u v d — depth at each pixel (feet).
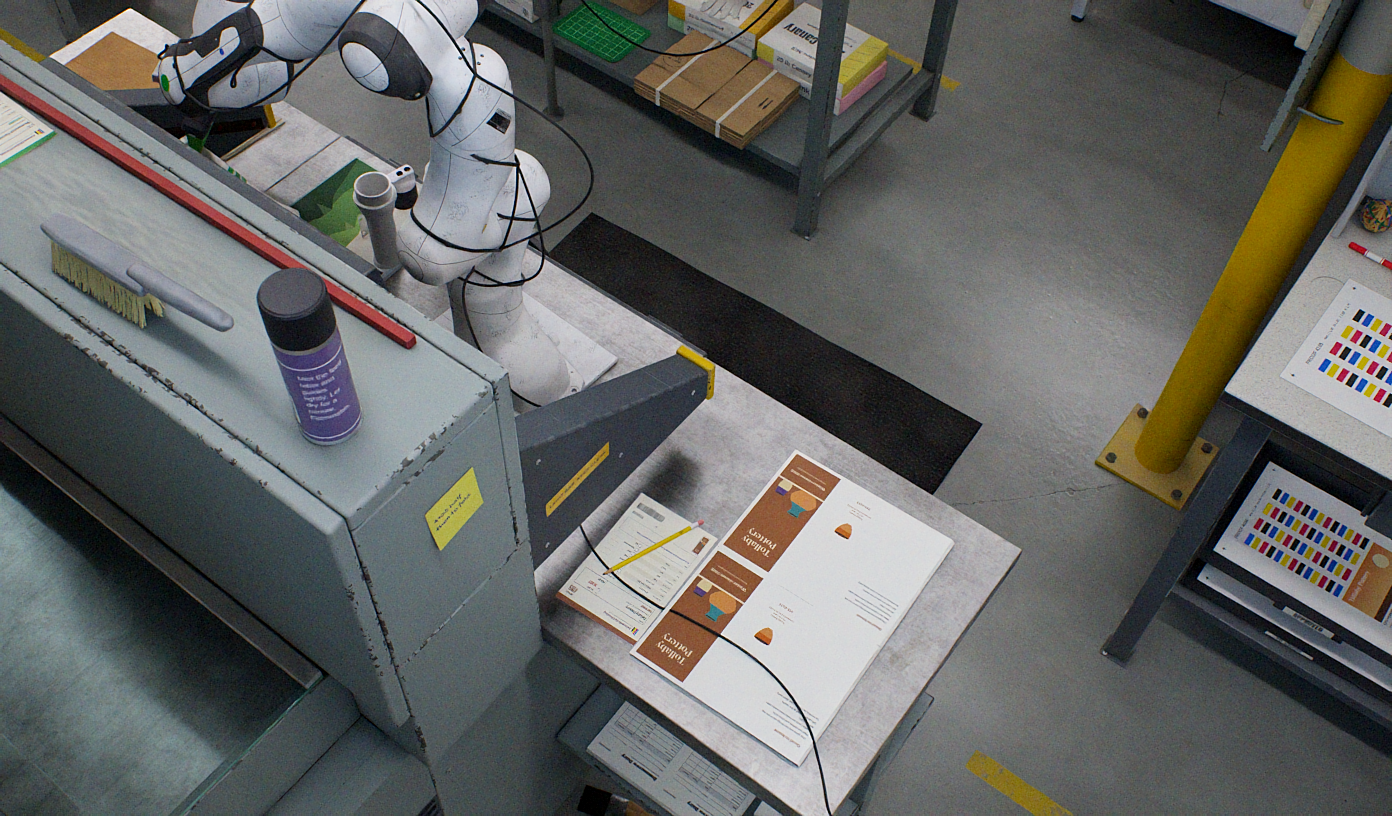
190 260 5.032
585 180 12.341
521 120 12.789
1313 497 9.274
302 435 4.580
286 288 4.102
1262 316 9.105
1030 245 12.033
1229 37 13.861
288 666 5.734
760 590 6.442
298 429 4.594
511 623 5.999
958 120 12.982
